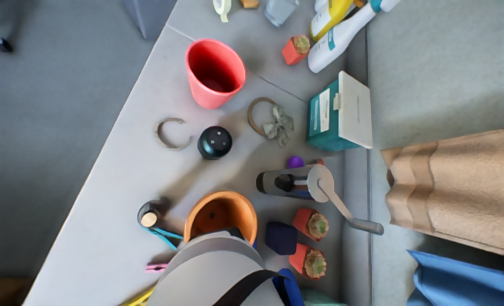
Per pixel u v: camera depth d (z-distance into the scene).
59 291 0.210
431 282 0.236
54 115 0.890
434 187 0.271
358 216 0.429
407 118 0.408
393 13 0.535
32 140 0.836
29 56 0.888
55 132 0.879
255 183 0.364
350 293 0.392
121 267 0.240
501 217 0.201
